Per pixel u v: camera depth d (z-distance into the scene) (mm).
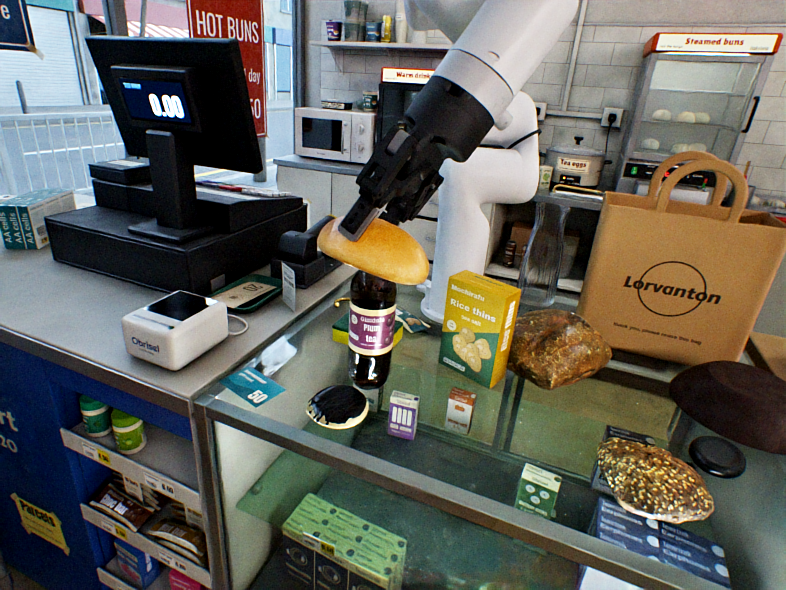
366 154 2449
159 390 647
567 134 2385
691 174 1905
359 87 2749
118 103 919
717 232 689
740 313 712
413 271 422
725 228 683
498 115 424
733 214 673
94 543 966
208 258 892
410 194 460
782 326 1845
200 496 725
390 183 398
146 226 918
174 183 877
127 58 846
